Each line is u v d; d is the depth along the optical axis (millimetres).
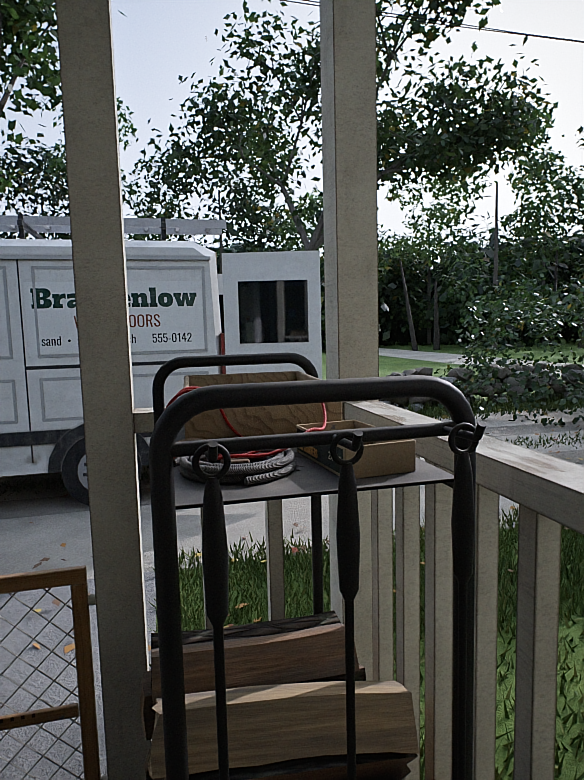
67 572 1079
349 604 502
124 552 1094
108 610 1098
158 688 912
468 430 550
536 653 630
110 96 1006
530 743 644
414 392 533
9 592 1057
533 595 625
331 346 1204
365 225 1146
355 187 1133
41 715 1082
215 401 487
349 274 1149
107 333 1046
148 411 1101
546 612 628
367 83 1117
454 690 589
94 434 1058
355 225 1141
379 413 1005
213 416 752
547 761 650
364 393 520
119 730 1128
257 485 568
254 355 1058
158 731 780
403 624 978
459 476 515
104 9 989
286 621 1112
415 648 989
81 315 1031
